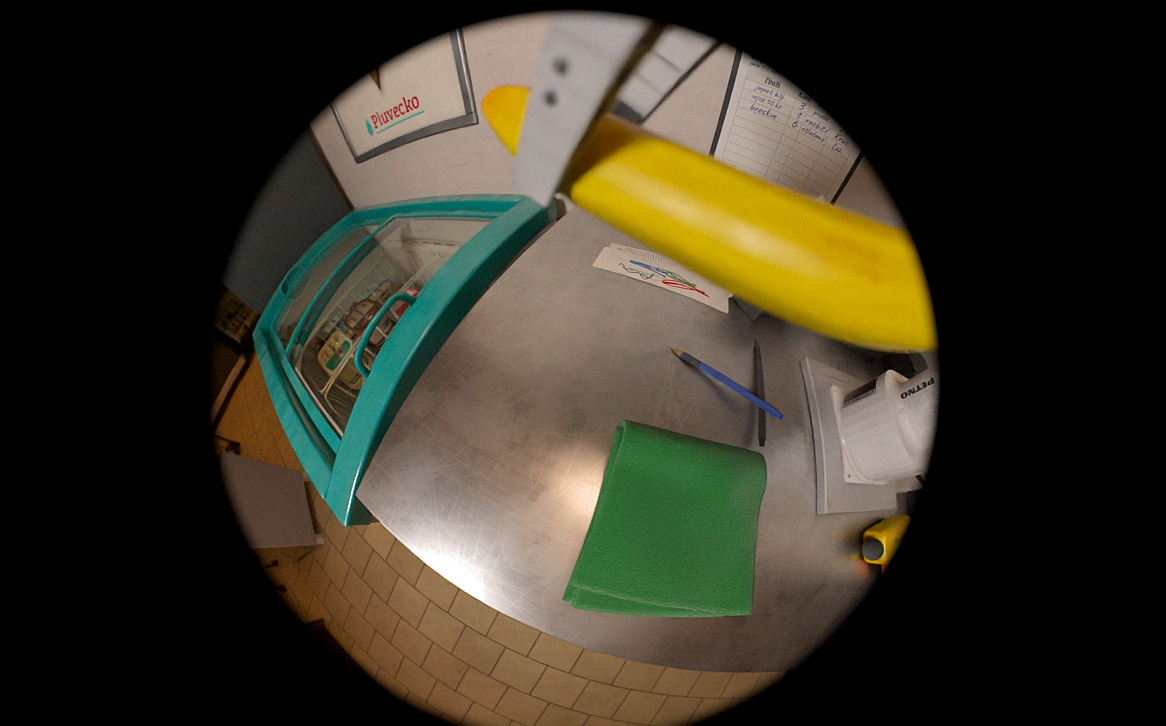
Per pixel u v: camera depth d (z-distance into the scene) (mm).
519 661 567
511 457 192
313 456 216
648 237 58
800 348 245
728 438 195
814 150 137
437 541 154
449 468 186
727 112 164
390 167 423
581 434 201
